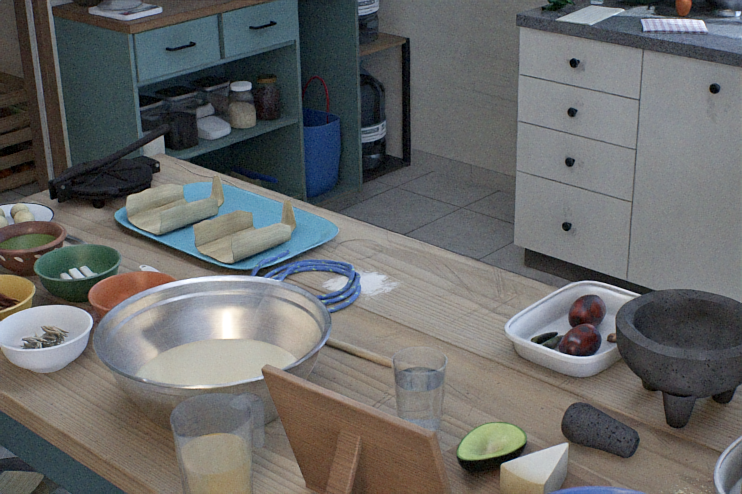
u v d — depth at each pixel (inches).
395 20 194.69
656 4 150.80
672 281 145.15
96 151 162.90
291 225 86.40
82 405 65.59
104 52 154.09
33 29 159.83
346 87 185.30
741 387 65.82
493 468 57.32
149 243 85.80
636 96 140.39
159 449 61.48
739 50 129.69
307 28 187.13
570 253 154.73
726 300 64.39
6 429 73.74
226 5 158.95
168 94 161.04
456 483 57.16
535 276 161.22
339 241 85.41
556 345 69.73
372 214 182.46
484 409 64.39
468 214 181.66
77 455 62.77
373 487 53.63
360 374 68.11
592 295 71.86
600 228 150.14
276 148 181.92
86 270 78.44
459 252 168.93
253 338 69.65
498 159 189.01
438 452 48.46
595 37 140.69
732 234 137.34
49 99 163.12
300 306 67.99
